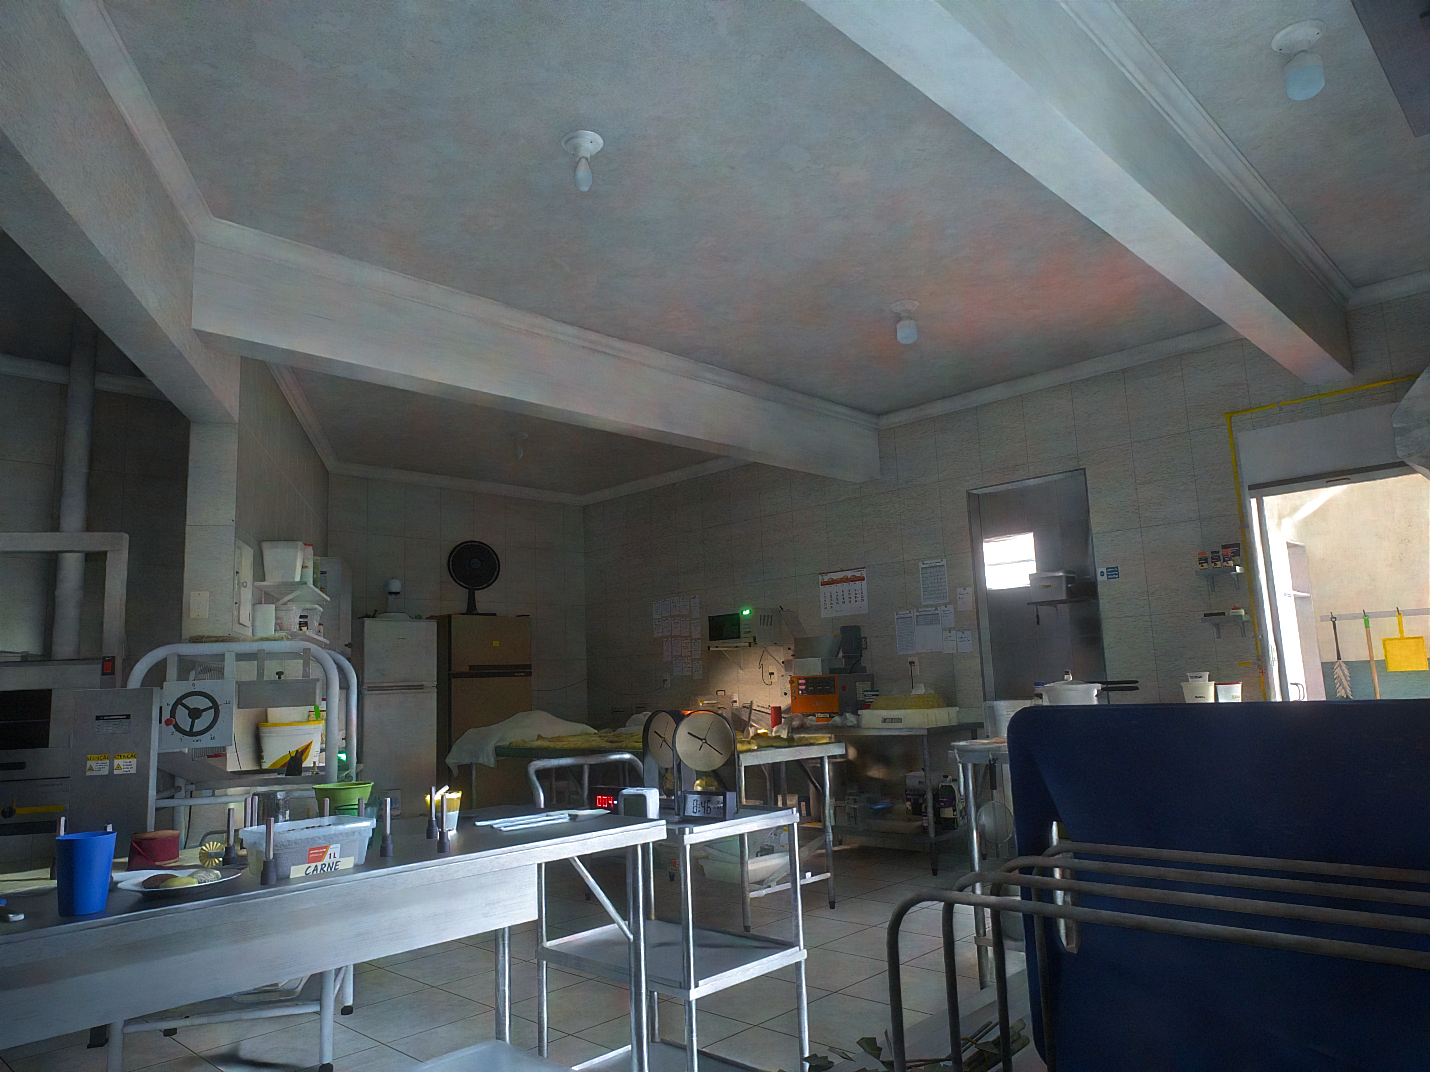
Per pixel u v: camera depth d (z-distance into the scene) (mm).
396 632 7094
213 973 1493
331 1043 3063
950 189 3774
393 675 7032
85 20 2584
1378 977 540
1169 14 2816
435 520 8230
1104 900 648
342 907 1648
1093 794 658
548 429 6959
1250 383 5334
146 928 1356
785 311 4941
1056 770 678
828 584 7249
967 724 6108
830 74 3028
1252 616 5194
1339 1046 550
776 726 6553
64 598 4321
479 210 3782
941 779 6224
